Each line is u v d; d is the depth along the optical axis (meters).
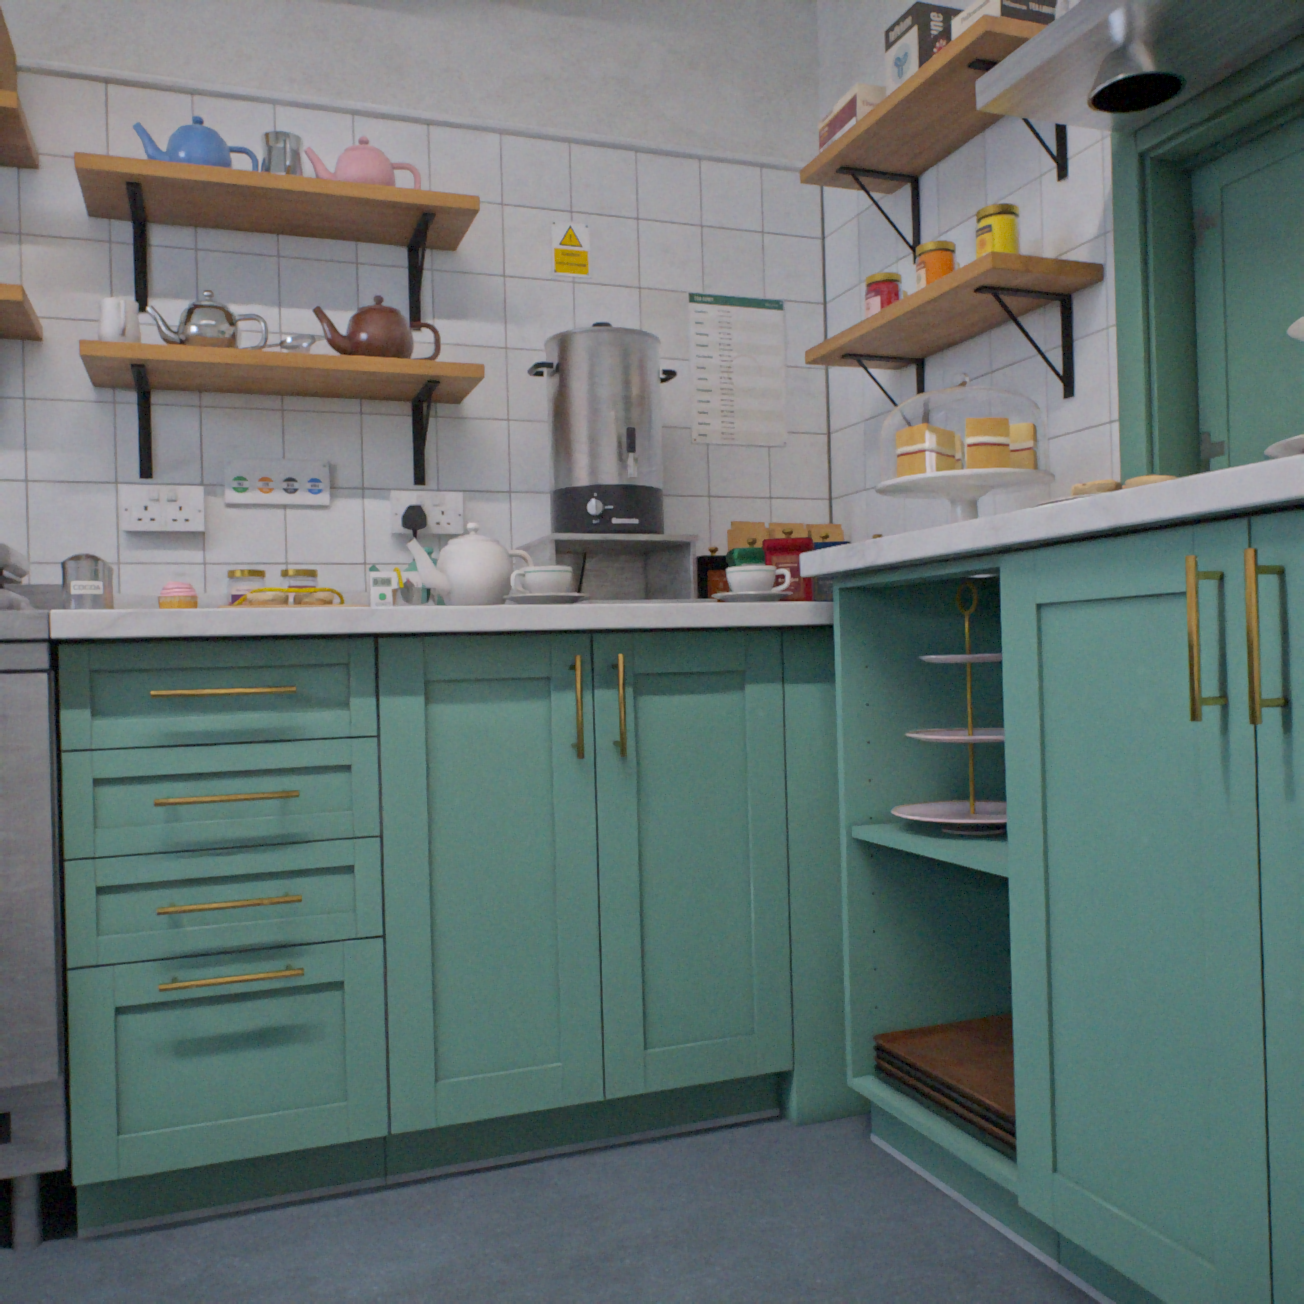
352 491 2.408
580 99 2.586
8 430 2.194
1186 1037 1.287
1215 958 1.236
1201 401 1.847
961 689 2.079
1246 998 1.200
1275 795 1.161
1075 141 1.982
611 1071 1.972
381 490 2.429
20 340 2.203
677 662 2.022
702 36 2.688
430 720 1.884
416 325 2.332
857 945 2.001
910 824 2.001
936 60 1.971
